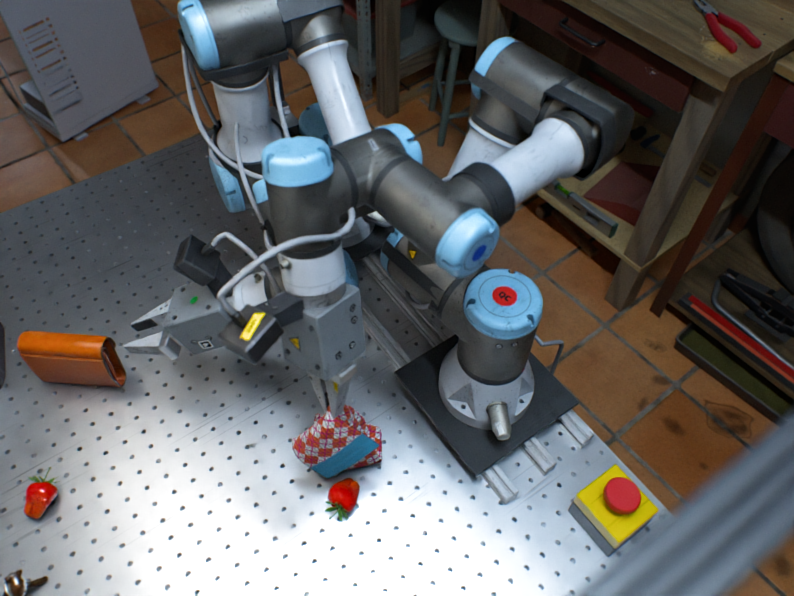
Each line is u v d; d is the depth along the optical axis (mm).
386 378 974
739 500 175
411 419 935
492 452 878
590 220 2053
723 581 162
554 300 2157
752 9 1558
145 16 3124
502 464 897
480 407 869
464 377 861
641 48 1582
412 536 840
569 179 2179
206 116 2702
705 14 1528
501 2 1867
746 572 164
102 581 810
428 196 606
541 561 824
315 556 826
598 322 2106
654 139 2274
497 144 756
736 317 2005
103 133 2634
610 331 2087
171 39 3017
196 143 1281
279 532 843
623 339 2070
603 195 2131
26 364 988
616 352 2040
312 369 700
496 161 650
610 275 2220
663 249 2000
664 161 1706
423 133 2653
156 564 821
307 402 950
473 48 2783
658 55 1514
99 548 832
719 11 1521
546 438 920
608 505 795
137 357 995
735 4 1571
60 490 876
